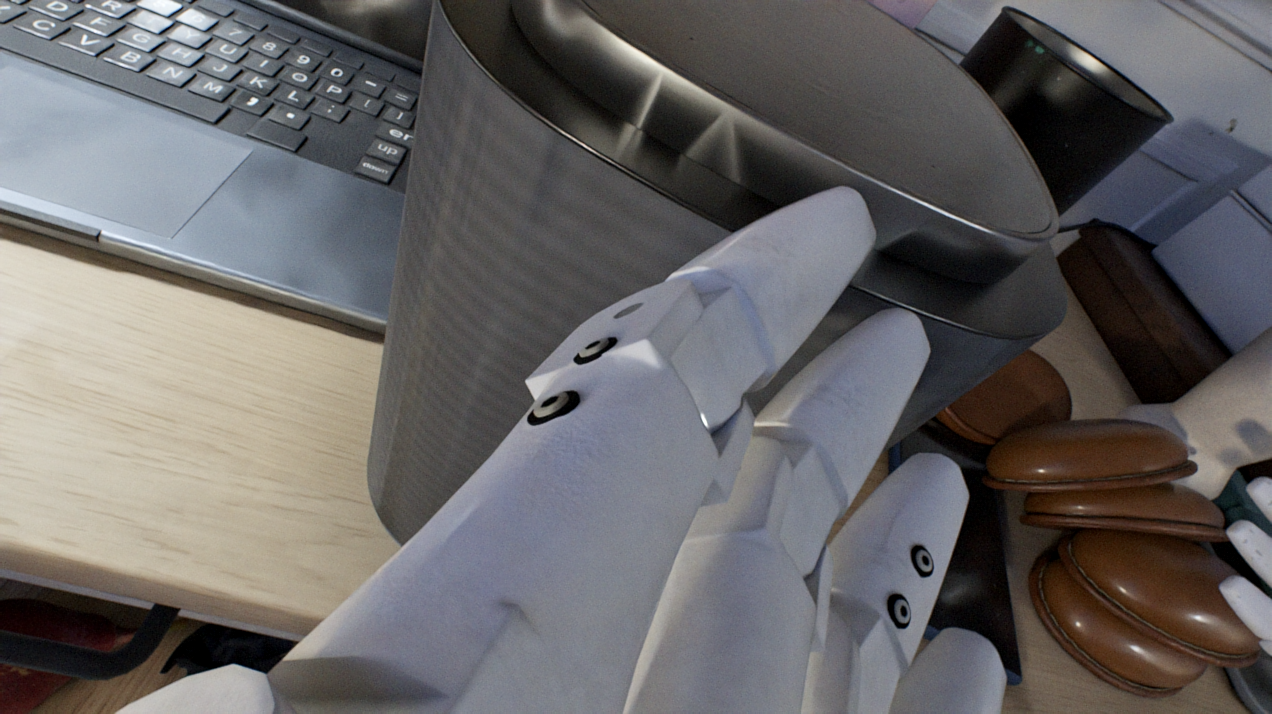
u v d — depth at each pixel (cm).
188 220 26.0
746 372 5.4
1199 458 35.4
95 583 19.7
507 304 11.5
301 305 26.3
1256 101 60.2
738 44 10.9
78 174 25.3
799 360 10.7
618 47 9.1
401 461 17.8
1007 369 40.4
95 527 19.2
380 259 28.8
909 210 9.8
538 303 11.2
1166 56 58.1
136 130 27.9
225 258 25.6
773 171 9.6
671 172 9.3
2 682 32.4
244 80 32.7
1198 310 58.6
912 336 7.9
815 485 6.2
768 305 5.5
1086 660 31.8
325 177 30.8
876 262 10.1
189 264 24.9
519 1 10.3
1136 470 31.6
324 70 36.0
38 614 34.7
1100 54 58.5
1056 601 32.7
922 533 7.2
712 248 6.0
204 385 23.3
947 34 57.5
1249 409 32.9
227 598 19.6
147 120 28.5
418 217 12.3
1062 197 31.3
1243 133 62.5
